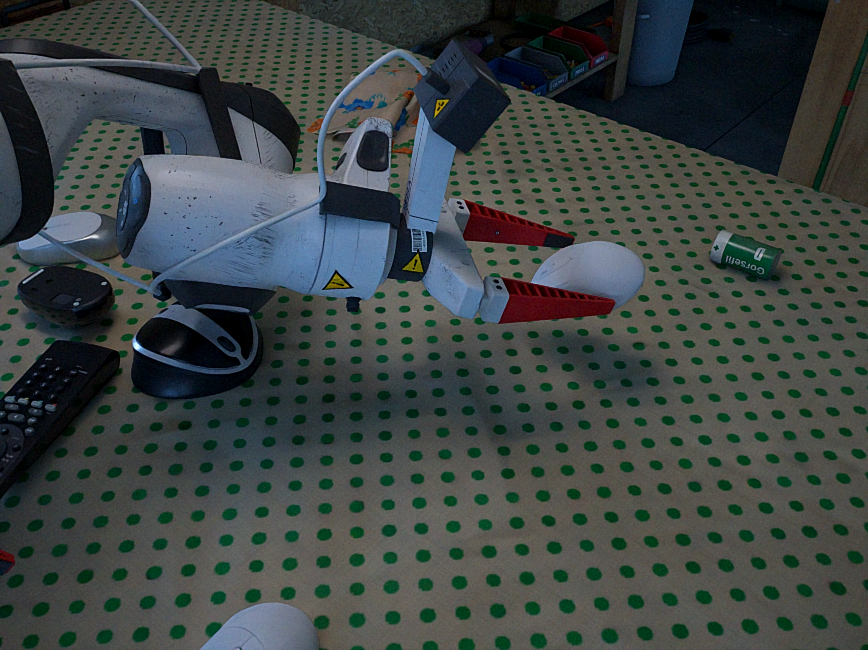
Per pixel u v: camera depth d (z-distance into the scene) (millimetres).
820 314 793
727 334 771
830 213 930
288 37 1327
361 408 697
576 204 944
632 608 555
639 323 783
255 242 559
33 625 545
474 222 692
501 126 1091
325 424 683
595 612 553
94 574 575
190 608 555
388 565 581
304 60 1257
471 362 741
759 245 823
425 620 549
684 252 872
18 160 468
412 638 539
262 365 738
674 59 3162
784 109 3042
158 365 691
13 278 836
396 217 598
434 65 583
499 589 566
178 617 550
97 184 977
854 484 636
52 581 571
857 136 1230
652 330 775
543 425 683
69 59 505
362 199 579
